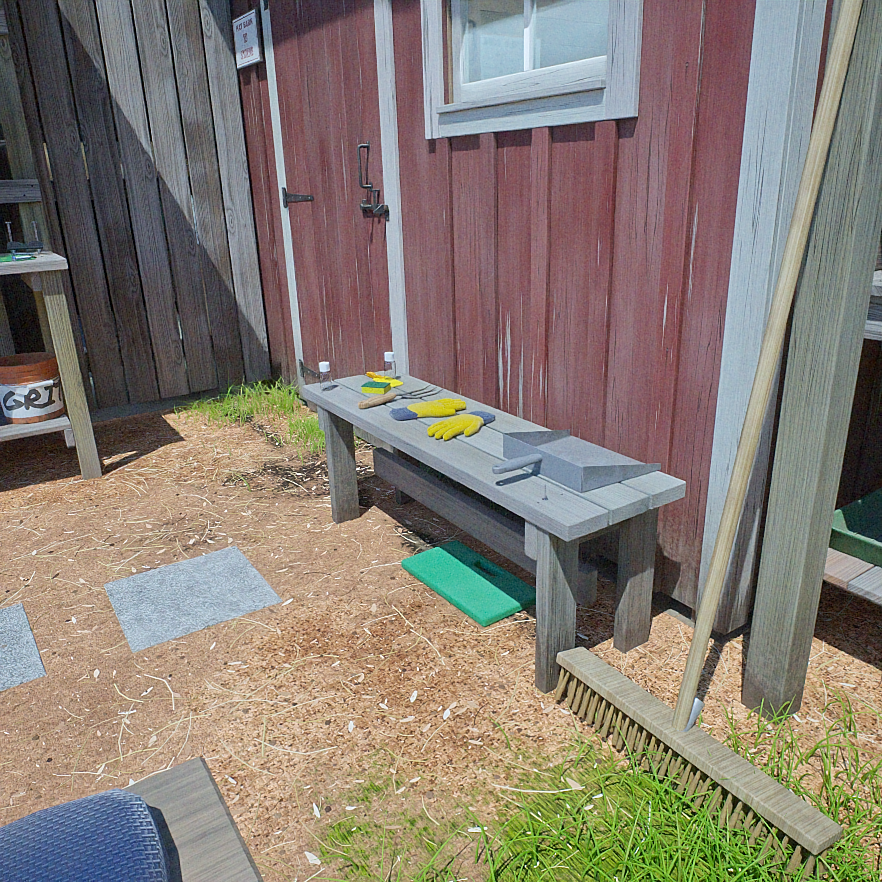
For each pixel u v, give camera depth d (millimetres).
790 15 1297
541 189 1933
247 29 3277
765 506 1714
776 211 1404
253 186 3711
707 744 1326
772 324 1182
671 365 1697
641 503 1526
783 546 1402
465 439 1894
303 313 3467
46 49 3077
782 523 1393
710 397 1645
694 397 1682
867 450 1894
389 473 2378
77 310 3601
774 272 1453
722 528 1267
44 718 1593
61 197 3256
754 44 1364
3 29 2814
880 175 1165
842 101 1139
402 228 2593
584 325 1932
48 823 264
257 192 3682
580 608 1936
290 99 3087
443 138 2247
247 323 3889
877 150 1142
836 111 1105
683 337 1672
